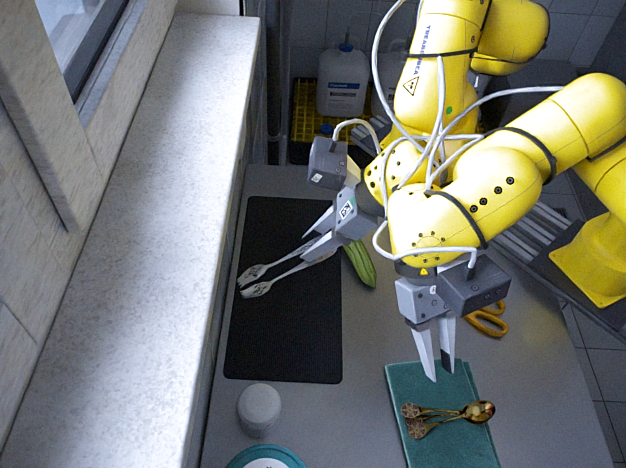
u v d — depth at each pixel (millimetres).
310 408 760
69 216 519
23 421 457
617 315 851
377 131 1123
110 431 456
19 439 447
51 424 457
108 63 613
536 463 728
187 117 740
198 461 701
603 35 2394
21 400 471
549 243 951
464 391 778
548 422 766
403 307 656
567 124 528
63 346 505
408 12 2335
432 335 850
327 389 781
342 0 2300
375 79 604
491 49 701
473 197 519
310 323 848
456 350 834
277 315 854
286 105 1792
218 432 731
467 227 529
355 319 861
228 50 857
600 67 2322
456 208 524
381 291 900
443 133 626
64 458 439
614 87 517
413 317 639
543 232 968
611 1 2268
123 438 453
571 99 531
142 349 507
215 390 770
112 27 655
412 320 644
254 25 913
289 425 743
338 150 673
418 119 636
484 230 530
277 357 806
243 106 764
